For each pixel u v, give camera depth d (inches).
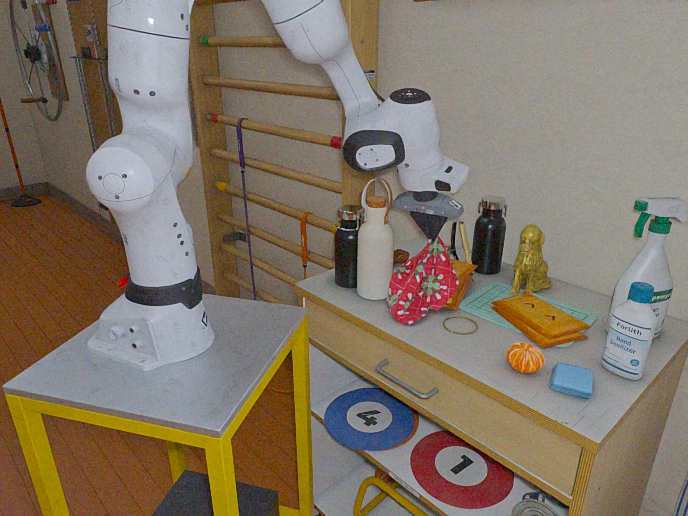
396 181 60.82
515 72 46.55
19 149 177.53
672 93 38.25
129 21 26.81
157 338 33.67
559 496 32.22
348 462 60.84
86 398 31.20
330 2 30.27
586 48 41.70
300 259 80.26
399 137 35.05
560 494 32.12
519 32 45.32
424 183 37.20
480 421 35.41
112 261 129.02
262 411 76.66
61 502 36.96
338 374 54.57
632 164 41.50
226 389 31.93
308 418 45.40
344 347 44.97
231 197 91.00
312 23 30.20
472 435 36.35
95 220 155.38
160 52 27.70
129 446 70.22
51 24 134.64
